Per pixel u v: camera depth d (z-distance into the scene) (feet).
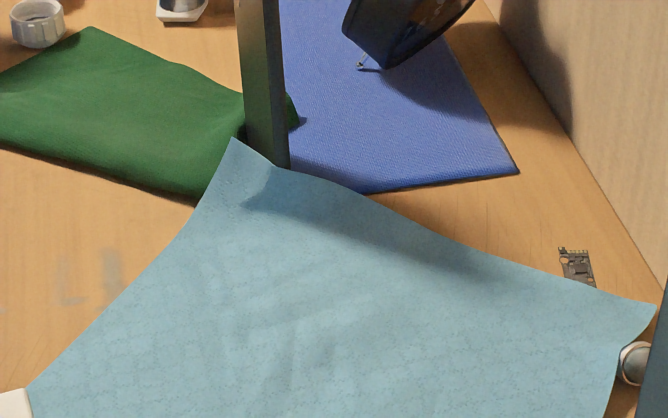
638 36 2.144
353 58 2.821
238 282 2.220
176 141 2.561
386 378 2.022
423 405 1.973
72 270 2.266
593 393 1.959
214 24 2.979
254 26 2.164
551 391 1.987
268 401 1.988
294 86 2.726
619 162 2.321
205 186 2.374
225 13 3.021
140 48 2.889
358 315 2.137
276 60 2.124
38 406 1.983
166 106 2.678
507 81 2.747
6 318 2.165
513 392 1.991
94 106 2.682
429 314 2.141
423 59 2.814
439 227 2.342
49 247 2.320
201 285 2.216
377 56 2.632
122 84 2.761
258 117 2.333
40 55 2.876
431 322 2.125
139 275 2.241
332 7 3.013
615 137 2.323
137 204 2.419
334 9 3.005
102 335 2.118
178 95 2.715
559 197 2.408
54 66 2.834
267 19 2.068
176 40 2.923
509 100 2.685
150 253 2.300
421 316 2.137
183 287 2.213
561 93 2.590
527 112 2.647
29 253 2.307
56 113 2.642
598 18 2.319
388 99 2.682
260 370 2.044
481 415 1.953
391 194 2.427
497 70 2.784
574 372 2.007
